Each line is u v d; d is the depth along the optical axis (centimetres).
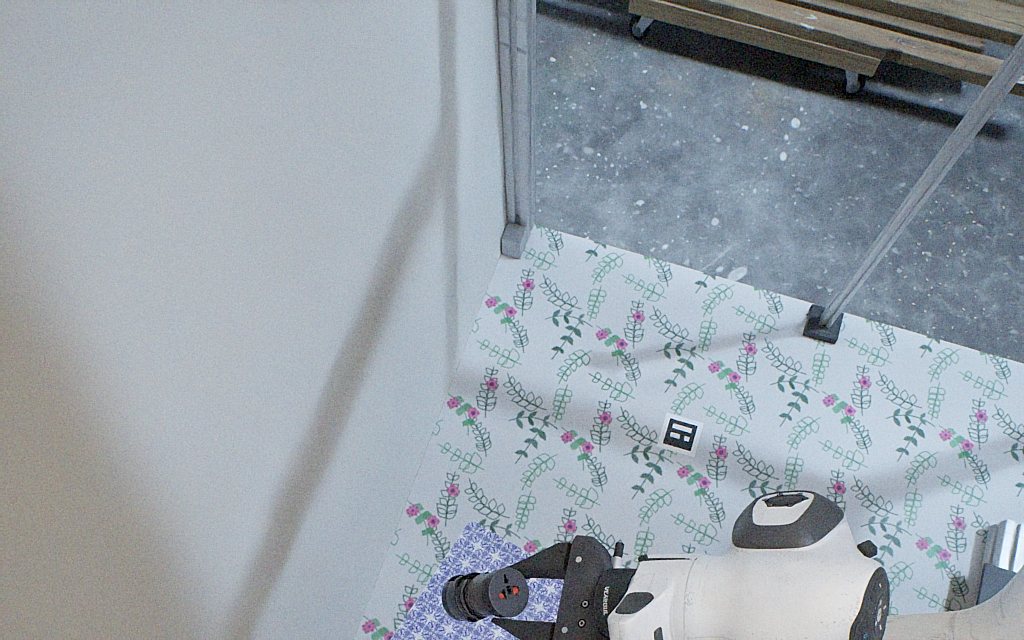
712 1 207.5
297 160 48.3
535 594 99.6
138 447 41.5
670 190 216.9
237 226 44.1
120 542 42.6
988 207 216.9
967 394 107.3
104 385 37.3
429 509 102.5
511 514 102.5
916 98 225.1
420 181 70.5
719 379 107.3
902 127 222.7
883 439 105.6
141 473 42.5
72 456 36.7
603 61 226.7
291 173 48.1
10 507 33.8
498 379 106.9
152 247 37.6
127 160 34.1
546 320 109.1
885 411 106.5
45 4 27.8
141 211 36.0
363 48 52.1
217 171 40.7
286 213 49.0
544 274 110.7
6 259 29.6
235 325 47.2
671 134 221.2
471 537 101.2
